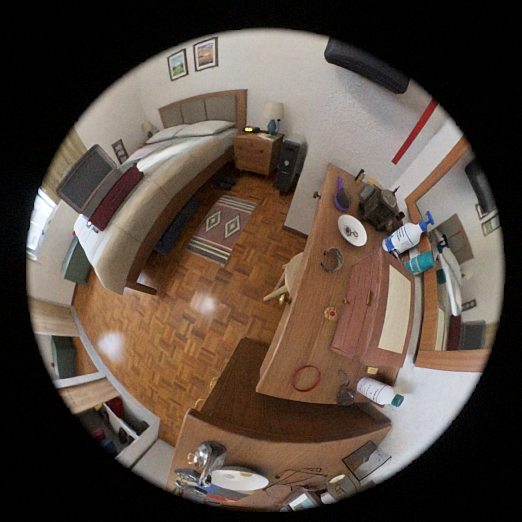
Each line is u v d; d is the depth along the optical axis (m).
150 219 0.661
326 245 0.330
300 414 0.193
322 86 0.374
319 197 0.487
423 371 0.115
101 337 0.692
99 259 0.395
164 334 0.872
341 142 0.395
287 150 0.857
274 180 1.481
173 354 0.831
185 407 0.672
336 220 0.362
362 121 0.247
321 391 0.219
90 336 0.634
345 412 0.198
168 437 0.454
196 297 1.000
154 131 1.003
